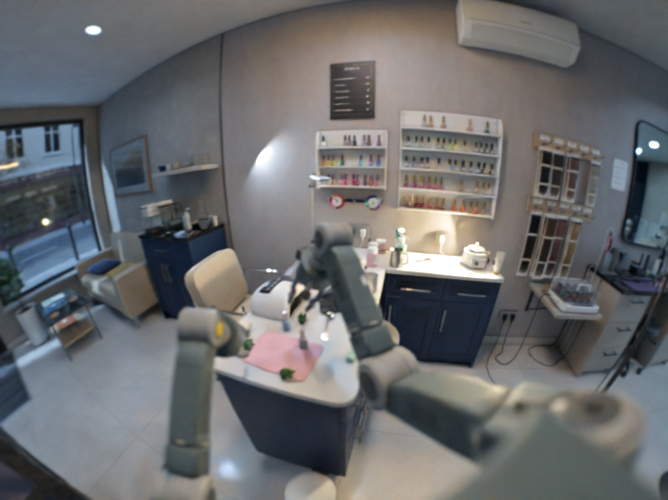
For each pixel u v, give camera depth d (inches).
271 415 28.96
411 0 39.47
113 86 61.18
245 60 54.77
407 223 63.10
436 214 60.30
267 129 61.94
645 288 35.19
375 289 44.28
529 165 49.03
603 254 46.11
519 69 40.22
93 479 21.33
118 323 73.48
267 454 36.77
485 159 51.50
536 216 51.43
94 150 79.14
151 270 71.76
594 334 45.27
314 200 66.85
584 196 46.60
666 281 14.88
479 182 54.00
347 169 61.06
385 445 41.91
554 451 2.67
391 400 13.35
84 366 49.12
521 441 3.12
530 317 63.36
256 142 64.10
